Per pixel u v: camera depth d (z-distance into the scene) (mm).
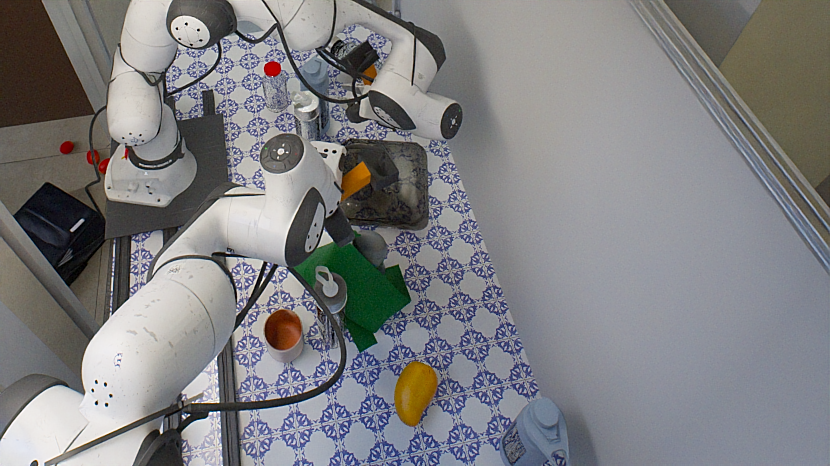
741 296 633
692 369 731
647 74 735
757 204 594
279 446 1186
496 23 1177
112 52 2235
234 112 1727
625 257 842
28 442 577
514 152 1181
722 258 653
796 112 868
